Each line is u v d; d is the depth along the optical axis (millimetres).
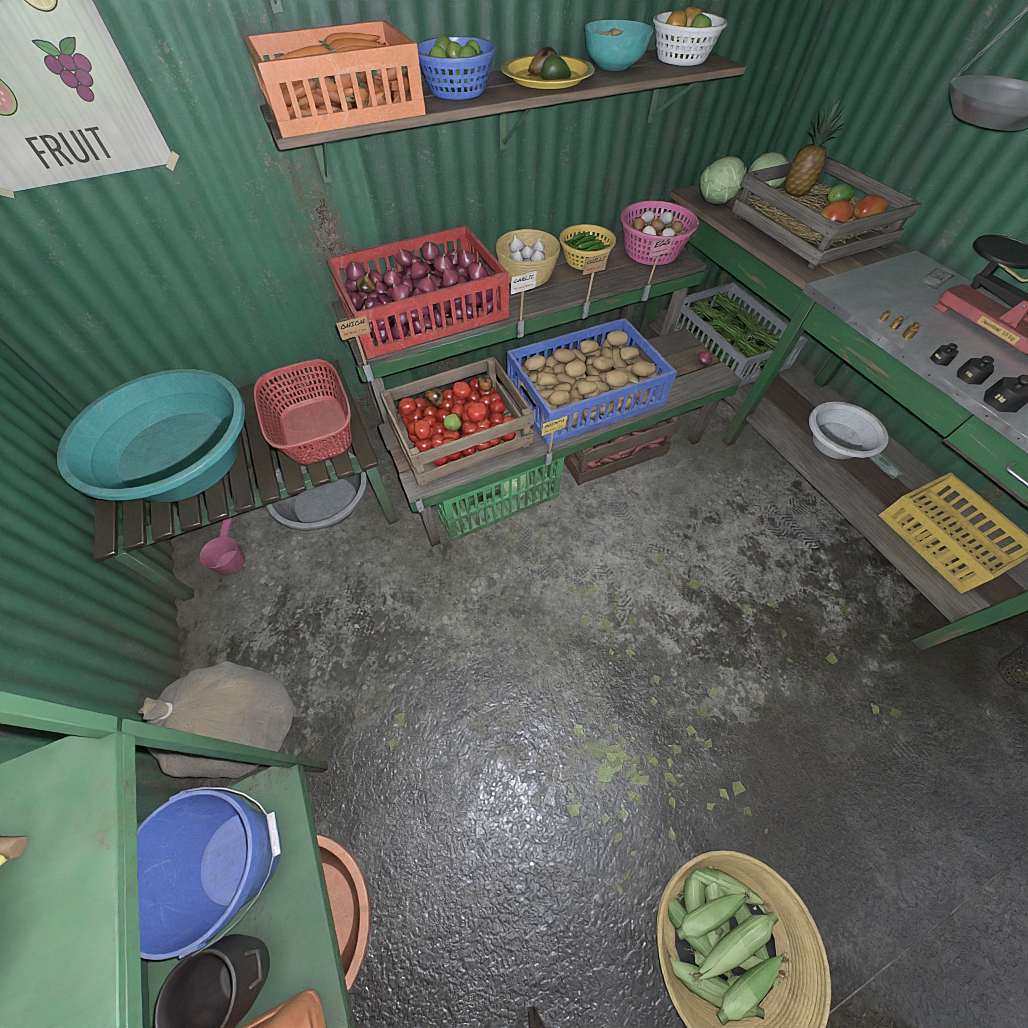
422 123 1149
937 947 1207
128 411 1542
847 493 1778
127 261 1327
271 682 1433
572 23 1344
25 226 1178
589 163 1681
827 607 1733
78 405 1580
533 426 1704
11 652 1000
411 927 1234
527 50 1349
